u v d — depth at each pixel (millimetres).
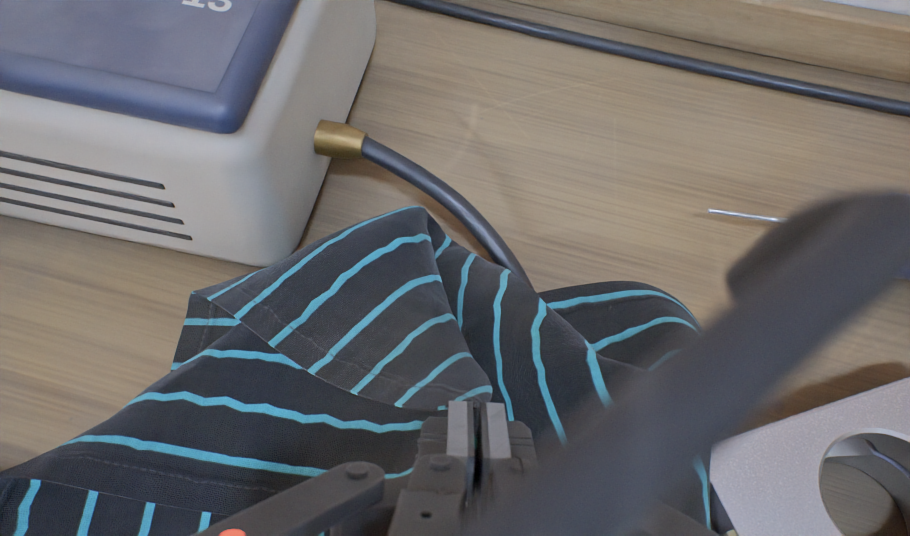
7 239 338
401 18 404
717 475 257
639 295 293
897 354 318
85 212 306
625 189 355
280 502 165
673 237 343
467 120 373
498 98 380
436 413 280
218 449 280
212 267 333
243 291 292
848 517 288
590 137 369
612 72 388
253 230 292
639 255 339
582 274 334
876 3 368
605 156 364
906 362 317
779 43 385
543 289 330
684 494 245
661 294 293
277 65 270
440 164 361
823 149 367
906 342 321
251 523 157
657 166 362
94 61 246
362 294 283
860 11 367
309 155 308
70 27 253
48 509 276
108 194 288
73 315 322
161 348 315
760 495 255
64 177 286
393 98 379
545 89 383
